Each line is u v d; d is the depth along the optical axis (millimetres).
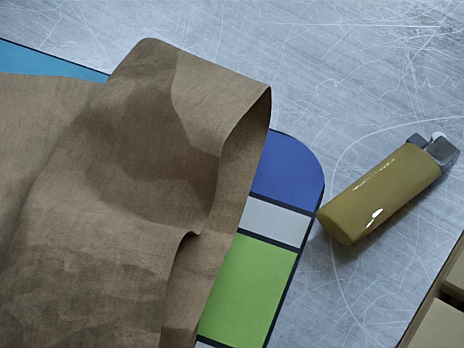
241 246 494
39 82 533
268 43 570
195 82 492
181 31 569
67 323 427
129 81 502
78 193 487
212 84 491
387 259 500
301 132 538
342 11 587
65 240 452
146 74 501
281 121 541
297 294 485
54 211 467
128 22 570
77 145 500
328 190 519
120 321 422
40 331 429
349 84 558
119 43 561
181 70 499
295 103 548
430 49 577
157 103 489
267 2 586
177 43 564
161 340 446
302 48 570
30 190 485
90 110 502
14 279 446
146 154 493
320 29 578
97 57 555
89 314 426
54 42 558
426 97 557
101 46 559
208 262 470
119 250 442
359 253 500
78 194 487
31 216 468
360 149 535
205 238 481
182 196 490
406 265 499
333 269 494
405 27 584
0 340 432
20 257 453
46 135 513
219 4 583
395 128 544
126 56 520
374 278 493
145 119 490
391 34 580
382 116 548
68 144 500
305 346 471
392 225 511
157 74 500
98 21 569
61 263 444
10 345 430
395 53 573
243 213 505
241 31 573
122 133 495
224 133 474
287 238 499
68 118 521
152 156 492
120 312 424
